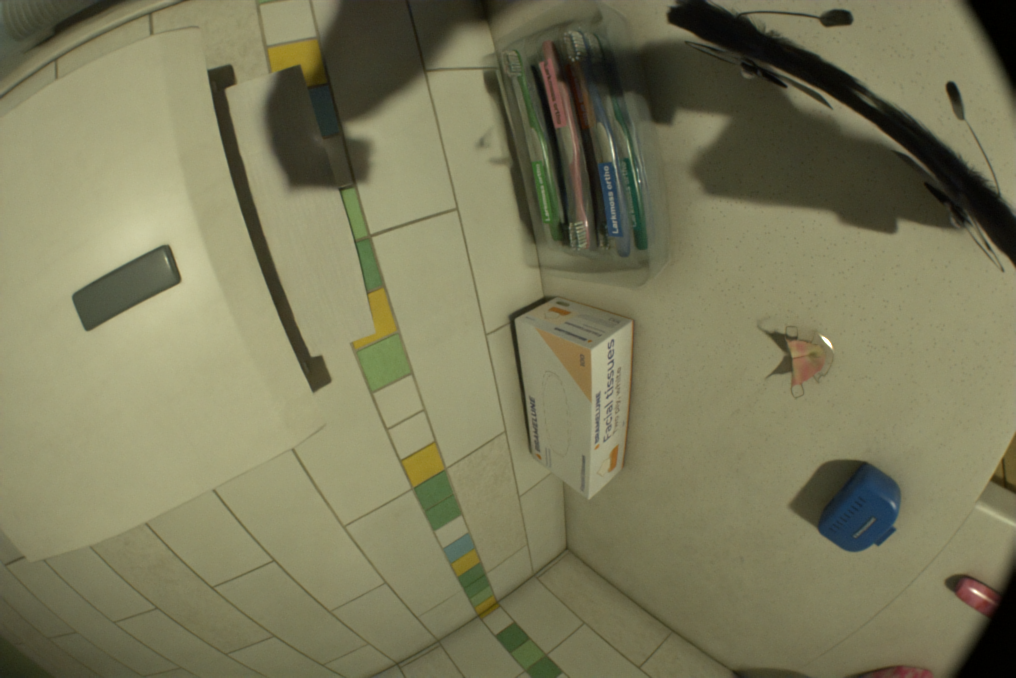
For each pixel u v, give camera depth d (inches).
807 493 8.41
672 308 12.04
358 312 10.95
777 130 6.30
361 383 14.11
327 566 15.27
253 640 13.71
